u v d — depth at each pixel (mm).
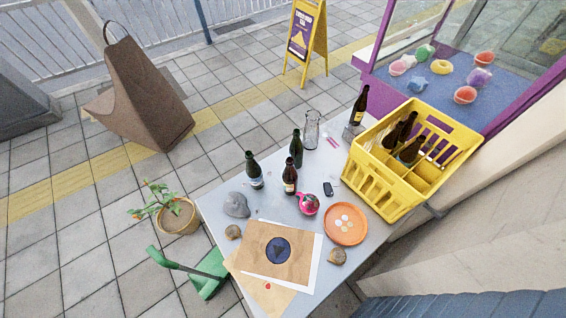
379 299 1080
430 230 922
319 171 956
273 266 733
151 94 1581
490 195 680
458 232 615
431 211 973
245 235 795
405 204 676
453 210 907
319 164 978
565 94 483
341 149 1027
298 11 2076
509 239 389
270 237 789
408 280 774
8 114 1956
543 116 526
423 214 1039
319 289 695
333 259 726
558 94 497
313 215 839
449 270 565
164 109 1729
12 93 1882
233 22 3122
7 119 1974
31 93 2010
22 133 2095
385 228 806
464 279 536
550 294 365
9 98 1892
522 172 629
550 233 331
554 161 514
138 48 1391
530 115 556
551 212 345
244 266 733
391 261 1004
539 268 371
